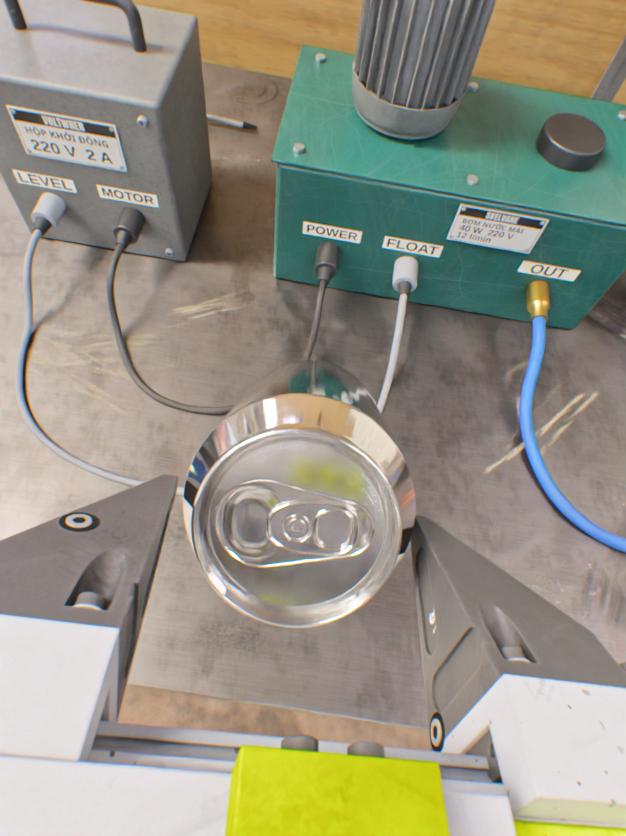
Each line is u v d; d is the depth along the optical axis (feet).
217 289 1.689
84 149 1.387
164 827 0.237
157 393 1.481
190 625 1.247
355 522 0.460
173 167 1.444
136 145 1.360
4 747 0.248
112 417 1.459
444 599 0.440
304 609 0.483
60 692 0.271
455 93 1.348
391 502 0.452
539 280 1.579
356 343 1.650
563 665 0.367
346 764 0.243
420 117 1.339
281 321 1.658
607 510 1.484
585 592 1.375
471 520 1.431
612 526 1.464
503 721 0.329
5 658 0.277
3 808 0.229
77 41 1.332
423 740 3.555
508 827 0.269
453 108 1.365
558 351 1.715
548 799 0.289
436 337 1.691
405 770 0.247
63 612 0.311
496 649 0.367
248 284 1.710
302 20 2.055
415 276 1.547
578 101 1.587
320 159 1.360
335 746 0.330
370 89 1.354
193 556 1.317
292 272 1.690
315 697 1.206
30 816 0.229
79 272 1.664
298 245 1.586
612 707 0.338
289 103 1.447
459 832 0.262
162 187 1.466
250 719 3.509
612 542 1.413
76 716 0.264
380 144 1.410
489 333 1.719
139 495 0.458
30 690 0.268
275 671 1.221
